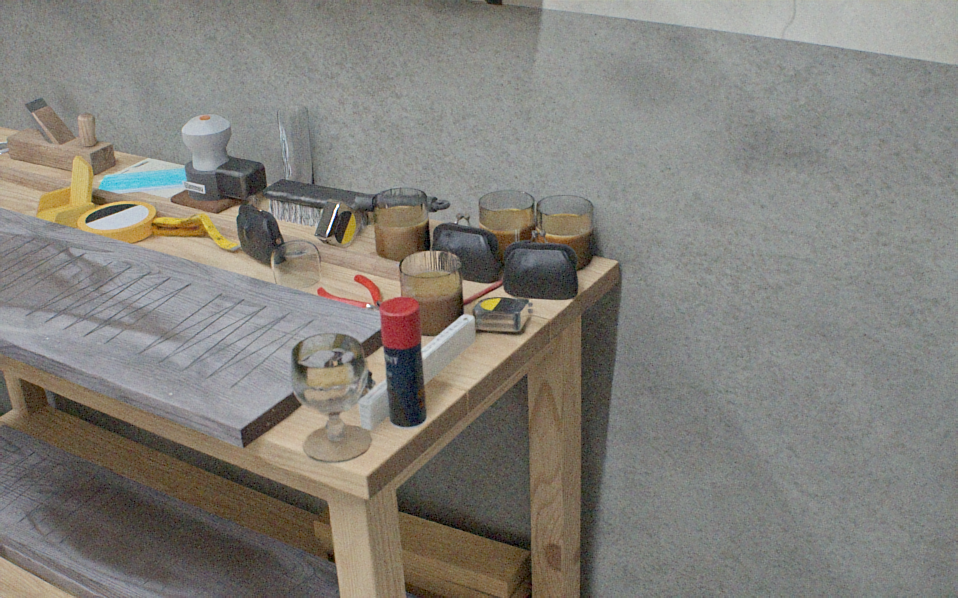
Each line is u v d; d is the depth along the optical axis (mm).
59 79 2274
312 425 1393
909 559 1695
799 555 1800
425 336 1567
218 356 1485
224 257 1806
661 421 1836
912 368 1569
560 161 1737
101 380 1454
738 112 1554
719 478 1822
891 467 1649
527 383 1951
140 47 2112
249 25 1949
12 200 2056
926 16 1367
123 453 2515
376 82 1857
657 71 1592
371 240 1836
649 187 1675
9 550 2192
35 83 2321
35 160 2203
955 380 1541
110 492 2296
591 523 2005
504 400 1994
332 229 1773
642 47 1589
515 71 1713
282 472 1461
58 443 2555
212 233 1832
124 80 2172
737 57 1521
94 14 2142
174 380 1438
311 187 1902
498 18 1690
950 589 1677
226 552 2127
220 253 1819
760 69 1511
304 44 1903
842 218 1536
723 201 1621
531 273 1626
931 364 1551
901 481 1649
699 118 1588
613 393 1864
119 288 1665
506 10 1677
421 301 1534
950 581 1671
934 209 1462
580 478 1903
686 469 1849
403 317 1311
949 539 1644
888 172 1475
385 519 1431
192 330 1547
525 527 2094
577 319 1759
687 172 1632
